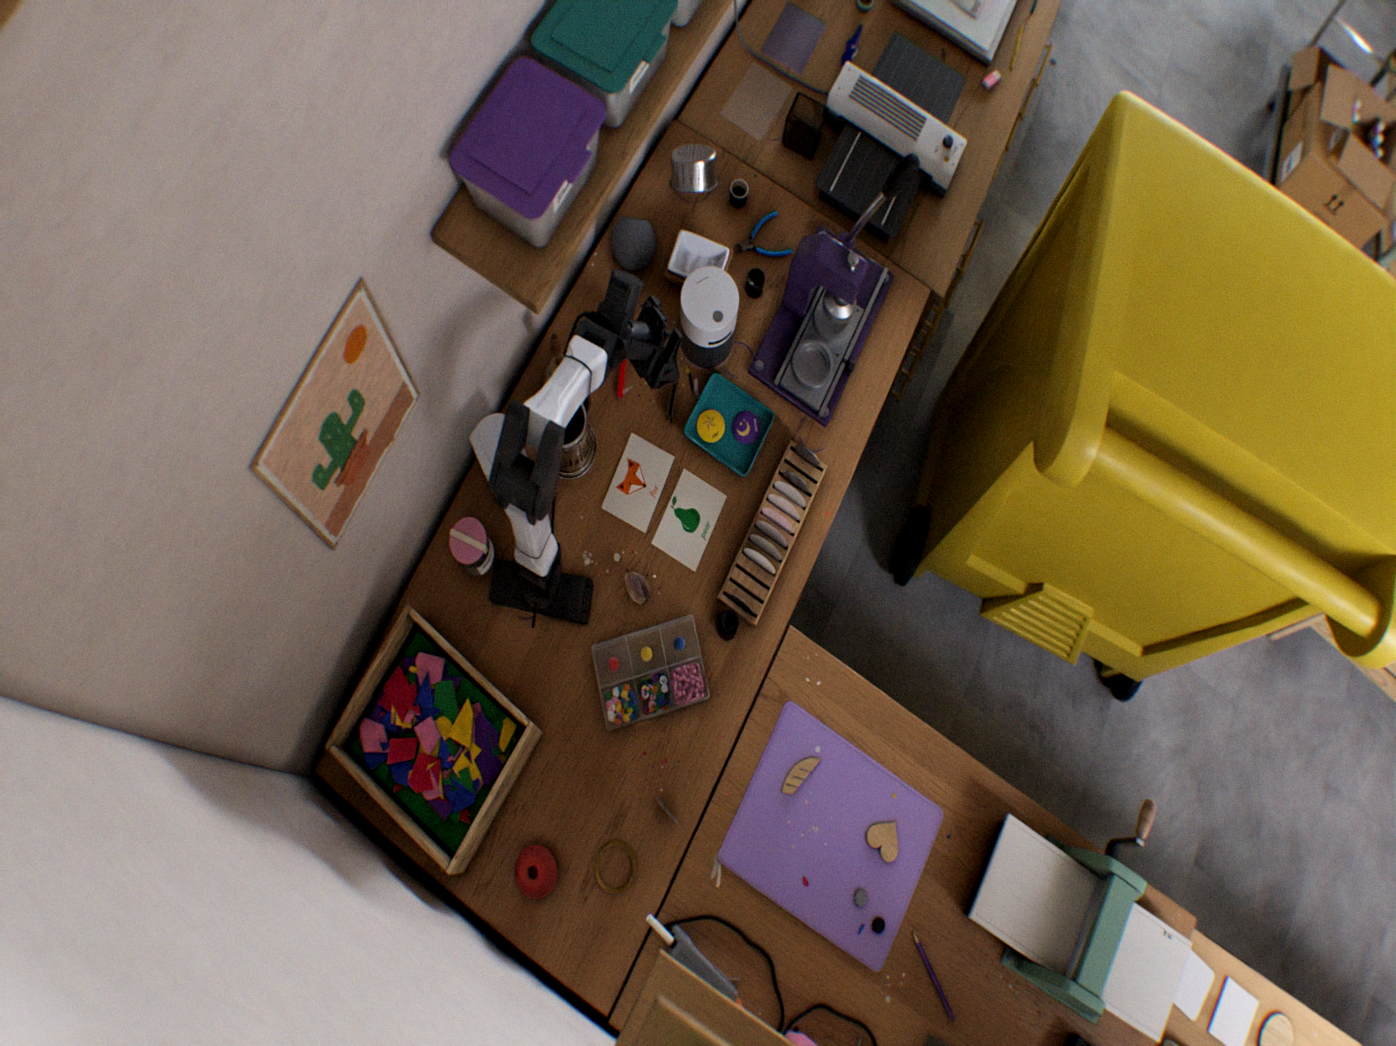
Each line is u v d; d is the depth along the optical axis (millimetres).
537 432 1259
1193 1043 1560
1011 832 1502
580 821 1527
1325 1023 1577
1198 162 1465
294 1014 681
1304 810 2499
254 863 928
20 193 534
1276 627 1708
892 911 1522
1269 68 3290
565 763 1550
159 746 996
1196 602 1848
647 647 1589
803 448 1665
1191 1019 1568
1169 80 3194
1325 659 2633
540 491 1240
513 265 1180
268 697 1267
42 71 508
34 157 534
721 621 1601
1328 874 2450
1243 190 1461
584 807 1533
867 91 1882
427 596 1603
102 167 606
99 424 720
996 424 1947
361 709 1486
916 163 1350
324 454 1154
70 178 577
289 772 1439
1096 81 3147
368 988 867
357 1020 772
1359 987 2360
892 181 1397
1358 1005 2344
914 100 1936
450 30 1009
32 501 664
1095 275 1393
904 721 1610
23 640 707
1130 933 1468
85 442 709
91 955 498
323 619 1354
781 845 1539
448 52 1027
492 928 1571
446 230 1188
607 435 1704
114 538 799
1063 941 1459
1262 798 2502
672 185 1807
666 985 1028
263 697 1251
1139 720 2539
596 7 1182
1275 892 2428
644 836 1529
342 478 1230
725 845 1533
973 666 2547
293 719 1380
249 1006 629
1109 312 1372
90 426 709
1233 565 1640
